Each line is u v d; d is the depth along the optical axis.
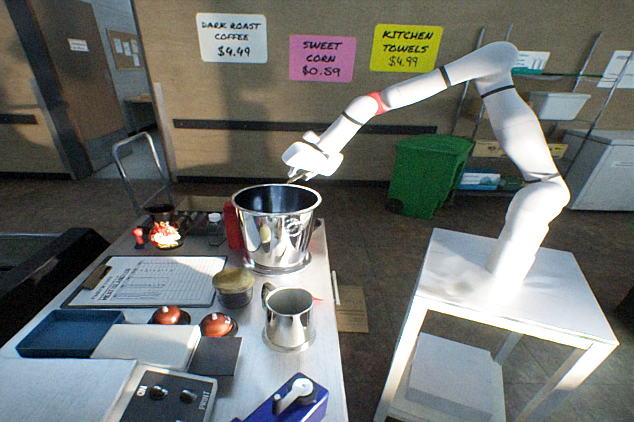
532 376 1.472
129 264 0.876
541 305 0.817
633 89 3.113
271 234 0.758
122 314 0.683
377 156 3.486
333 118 3.249
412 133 3.323
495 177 3.242
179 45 2.867
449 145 2.575
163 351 0.546
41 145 3.382
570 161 3.042
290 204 0.917
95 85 3.821
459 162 2.664
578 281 0.916
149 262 0.888
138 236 0.944
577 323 0.763
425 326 1.734
